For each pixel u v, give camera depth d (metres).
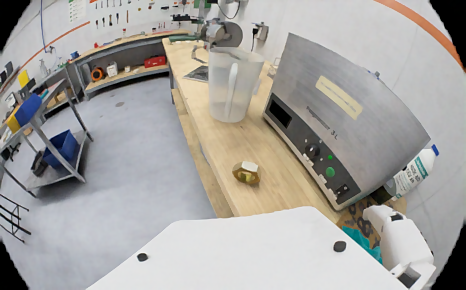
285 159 0.288
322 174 0.227
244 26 0.892
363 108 0.135
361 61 0.336
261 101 0.428
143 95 1.916
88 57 1.210
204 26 0.747
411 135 0.073
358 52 0.329
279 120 0.303
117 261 0.592
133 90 2.000
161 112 1.691
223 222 0.066
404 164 0.086
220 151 0.278
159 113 1.674
